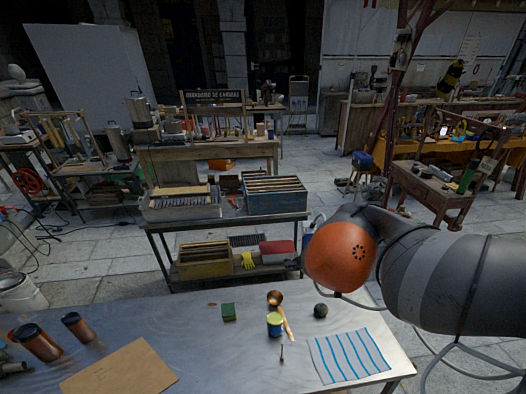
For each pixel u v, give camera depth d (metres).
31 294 2.301
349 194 4.405
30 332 0.950
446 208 2.351
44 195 3.417
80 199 4.160
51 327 1.176
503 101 5.666
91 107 3.403
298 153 5.969
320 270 0.445
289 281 1.417
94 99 3.356
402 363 1.064
